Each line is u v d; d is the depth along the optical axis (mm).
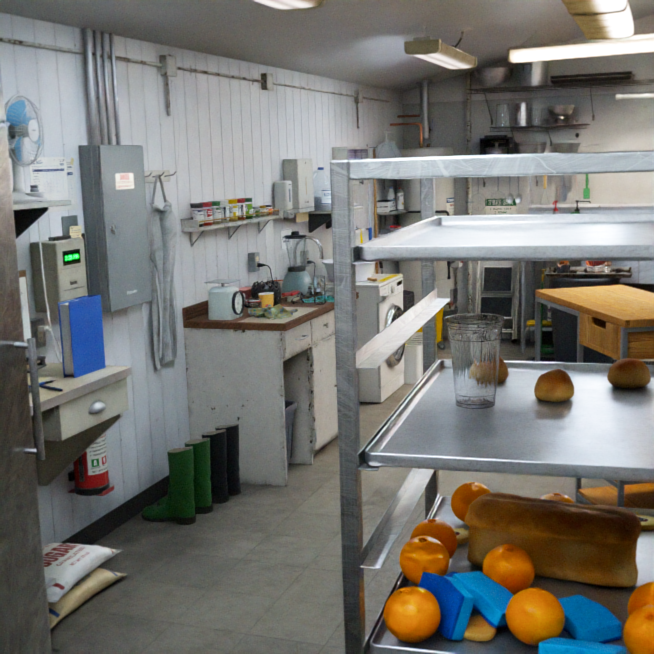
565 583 1551
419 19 5930
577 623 1361
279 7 4046
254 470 5199
